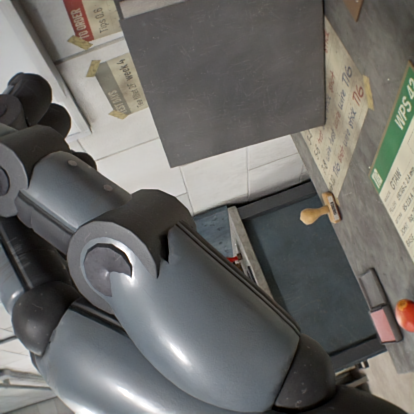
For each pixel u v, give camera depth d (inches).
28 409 216.67
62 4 32.41
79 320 4.68
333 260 74.14
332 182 41.39
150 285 4.37
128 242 4.35
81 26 34.73
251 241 75.88
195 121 34.53
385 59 24.99
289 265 74.35
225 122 35.21
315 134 41.18
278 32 30.34
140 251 4.33
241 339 4.29
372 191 33.52
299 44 31.36
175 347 4.28
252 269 72.35
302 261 74.41
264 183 74.30
